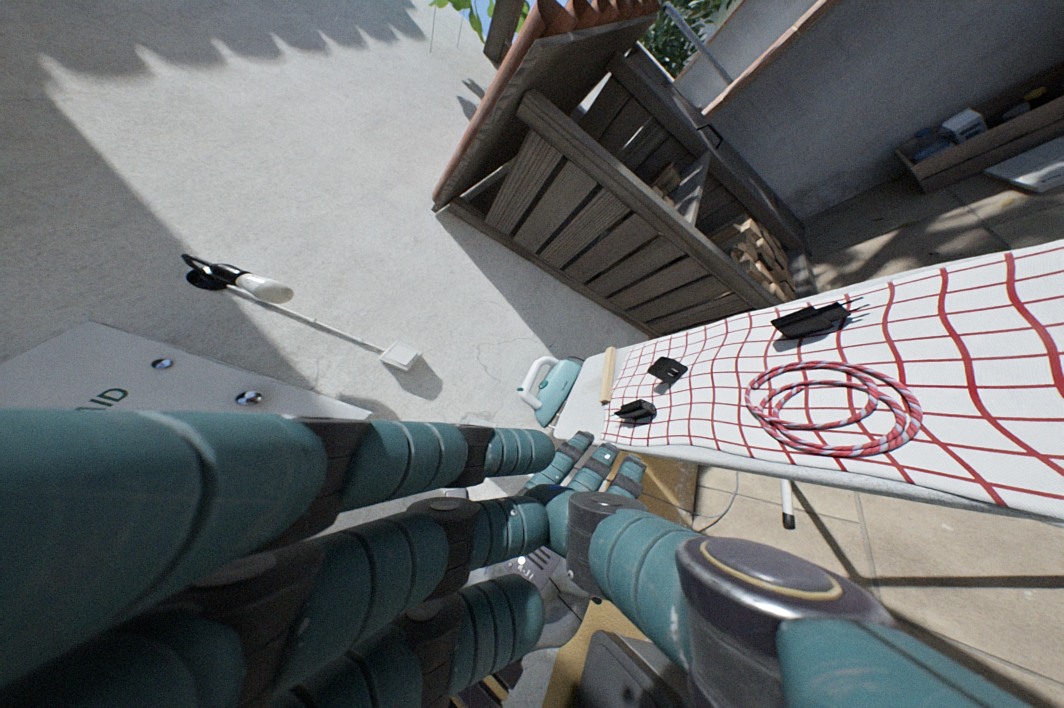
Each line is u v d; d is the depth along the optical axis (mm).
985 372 218
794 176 1444
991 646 499
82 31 623
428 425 85
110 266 520
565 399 766
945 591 565
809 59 1089
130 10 685
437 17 1317
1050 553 513
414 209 889
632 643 670
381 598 58
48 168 525
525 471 108
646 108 1068
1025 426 189
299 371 605
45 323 462
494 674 174
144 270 541
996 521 572
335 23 995
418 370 726
